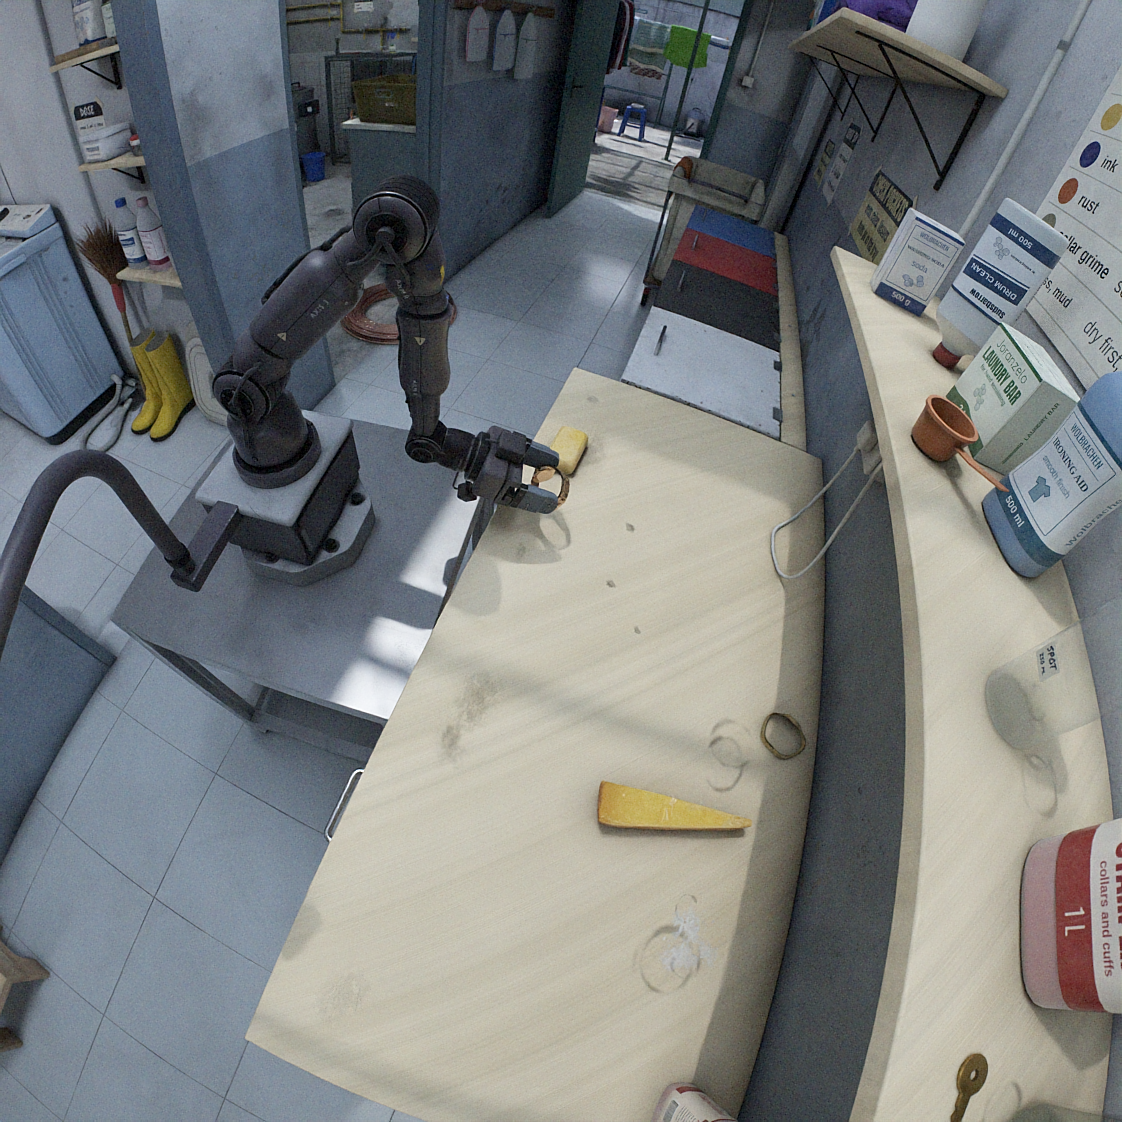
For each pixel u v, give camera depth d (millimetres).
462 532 858
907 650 262
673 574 768
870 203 1005
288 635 713
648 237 3465
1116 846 130
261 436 581
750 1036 424
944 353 456
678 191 2167
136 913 917
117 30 563
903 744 465
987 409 355
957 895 173
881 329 480
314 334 480
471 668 645
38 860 901
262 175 1154
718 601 753
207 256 1120
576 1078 389
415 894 486
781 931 499
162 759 1160
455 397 2103
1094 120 265
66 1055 628
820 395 1104
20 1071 545
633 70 6186
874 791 480
